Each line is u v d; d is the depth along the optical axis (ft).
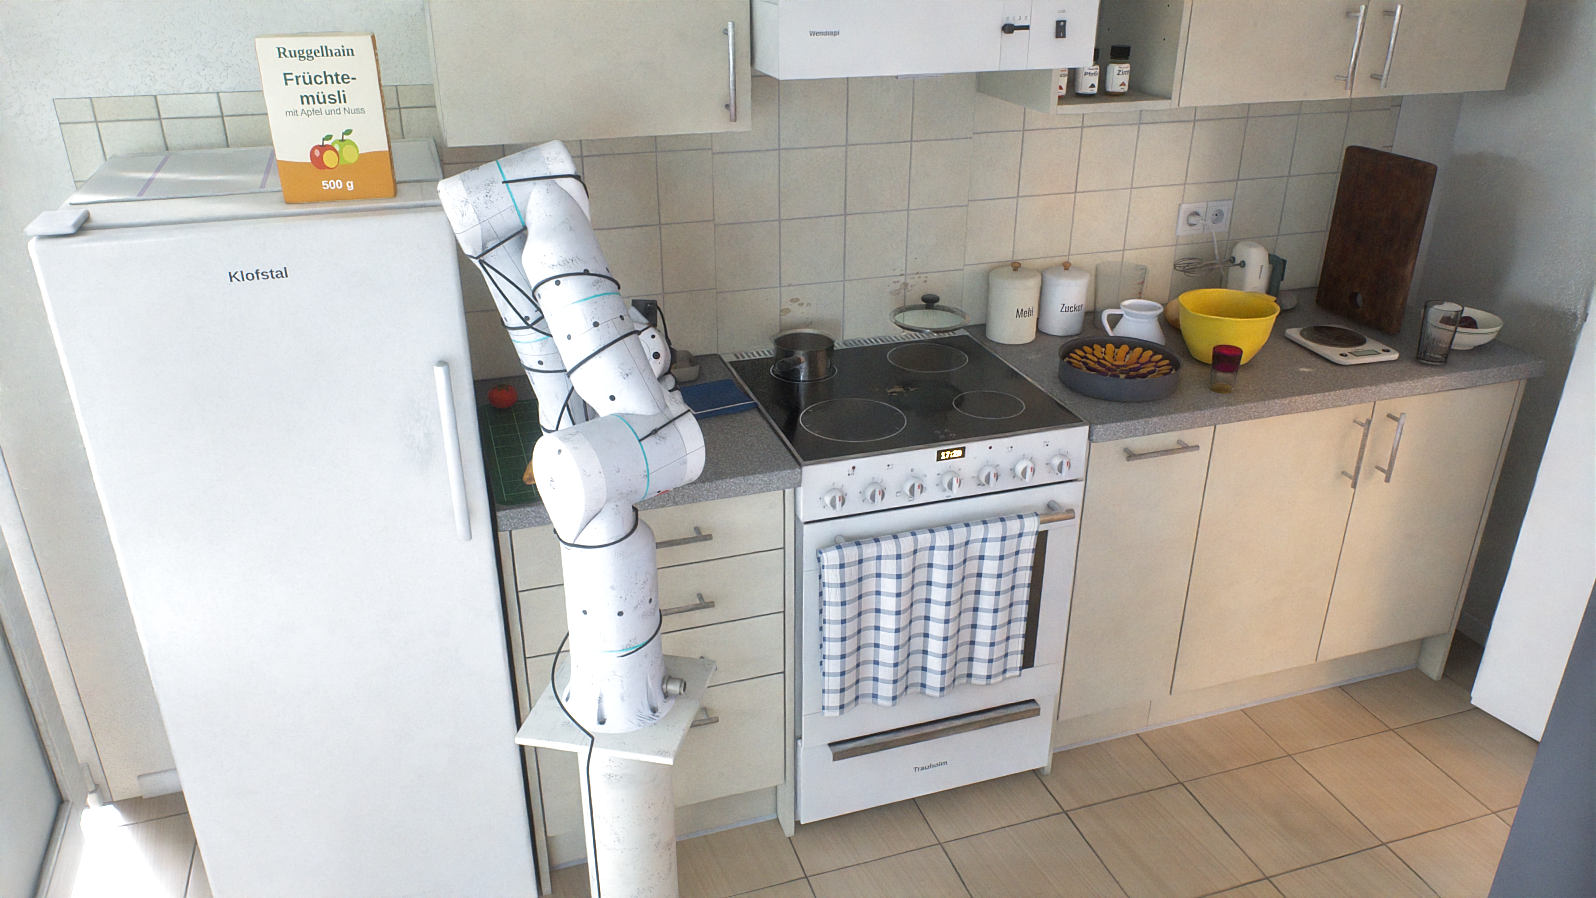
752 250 8.397
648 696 5.236
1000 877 7.939
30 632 7.644
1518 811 2.409
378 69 5.602
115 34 6.657
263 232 5.365
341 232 5.472
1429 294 10.536
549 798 7.459
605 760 5.294
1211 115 9.171
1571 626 8.795
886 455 7.117
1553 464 8.656
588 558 4.862
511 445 7.147
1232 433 8.074
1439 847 8.212
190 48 6.803
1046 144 8.810
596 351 4.884
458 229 5.008
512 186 5.018
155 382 5.476
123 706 8.291
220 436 5.671
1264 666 9.174
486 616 6.536
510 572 6.719
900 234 8.723
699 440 4.975
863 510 7.226
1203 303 8.750
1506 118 9.567
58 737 7.873
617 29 6.486
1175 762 9.008
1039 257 9.194
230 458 5.729
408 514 6.144
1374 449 8.587
